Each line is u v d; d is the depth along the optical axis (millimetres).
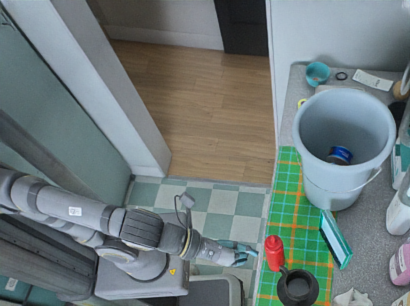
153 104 2346
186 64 2470
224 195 2090
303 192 1033
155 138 1948
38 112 1362
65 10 1223
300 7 1064
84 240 698
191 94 2374
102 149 1768
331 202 937
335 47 1173
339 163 983
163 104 2346
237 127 2270
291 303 909
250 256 1947
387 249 966
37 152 663
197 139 2240
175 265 935
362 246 970
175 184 2122
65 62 1388
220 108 2331
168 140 2240
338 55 1199
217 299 1606
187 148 2216
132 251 764
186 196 532
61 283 806
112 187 1886
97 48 1401
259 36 2333
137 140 1813
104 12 2384
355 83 1183
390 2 1024
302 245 973
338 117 887
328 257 958
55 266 780
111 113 1637
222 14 2226
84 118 1617
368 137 893
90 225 498
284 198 1027
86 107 1622
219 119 2296
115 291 913
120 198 1975
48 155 687
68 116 1518
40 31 1271
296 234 985
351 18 1078
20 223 687
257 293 925
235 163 2171
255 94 2367
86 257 896
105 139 1785
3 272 688
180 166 2168
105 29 2497
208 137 2247
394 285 929
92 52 1374
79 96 1559
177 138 2245
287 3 1058
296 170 1061
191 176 2141
